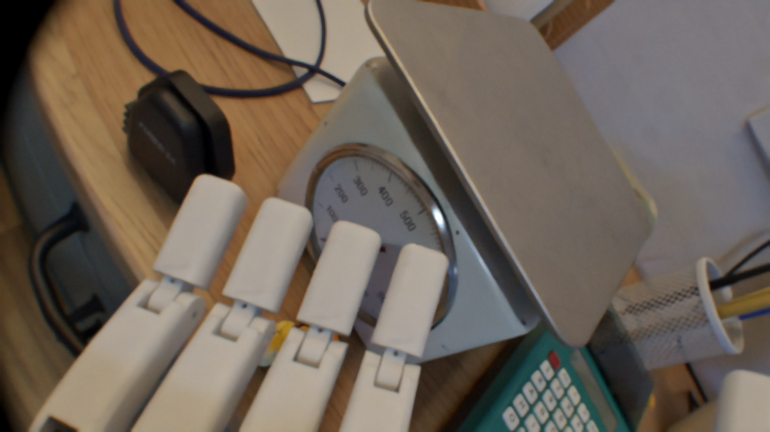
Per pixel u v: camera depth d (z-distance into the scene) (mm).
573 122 179
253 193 191
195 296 98
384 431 86
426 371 218
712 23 321
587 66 400
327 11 271
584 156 172
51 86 143
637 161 414
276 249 101
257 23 229
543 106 163
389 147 137
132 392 78
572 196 149
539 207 130
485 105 132
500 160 125
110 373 76
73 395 70
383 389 93
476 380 239
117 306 272
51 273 610
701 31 329
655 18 346
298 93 231
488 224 112
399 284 104
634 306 366
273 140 209
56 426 69
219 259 105
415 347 101
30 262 191
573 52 401
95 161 149
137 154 152
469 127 121
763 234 371
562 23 336
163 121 130
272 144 207
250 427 79
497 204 115
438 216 133
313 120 231
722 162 367
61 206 258
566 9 329
